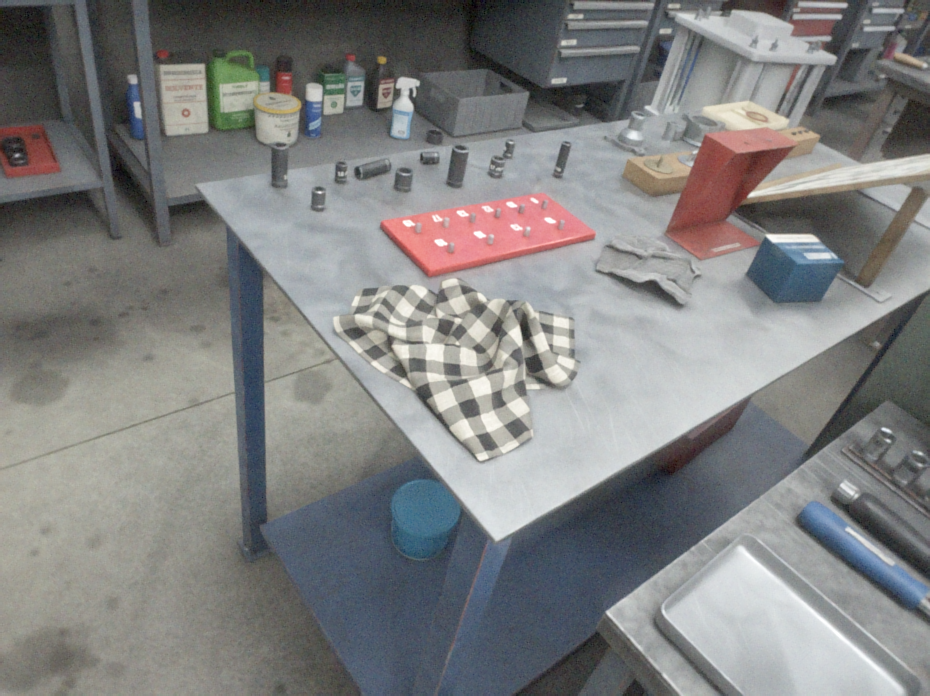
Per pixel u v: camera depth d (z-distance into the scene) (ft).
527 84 12.115
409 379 2.363
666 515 5.056
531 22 9.578
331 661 4.408
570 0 8.987
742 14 7.980
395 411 2.264
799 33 13.785
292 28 9.120
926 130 8.164
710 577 2.123
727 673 1.884
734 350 2.873
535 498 2.085
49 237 7.314
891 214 4.371
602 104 11.990
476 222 3.246
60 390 5.729
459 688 3.829
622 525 4.915
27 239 7.222
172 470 5.319
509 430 2.256
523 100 10.133
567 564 4.583
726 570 2.153
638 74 11.009
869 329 8.449
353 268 2.851
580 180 3.911
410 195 3.422
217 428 5.717
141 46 6.195
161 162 6.971
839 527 2.262
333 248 2.940
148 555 4.744
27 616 4.275
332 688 4.279
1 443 5.224
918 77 7.201
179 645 4.314
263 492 4.501
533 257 3.167
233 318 3.587
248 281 3.392
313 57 9.556
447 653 2.669
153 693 4.069
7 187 6.621
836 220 4.130
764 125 5.088
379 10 9.729
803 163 4.807
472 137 9.862
